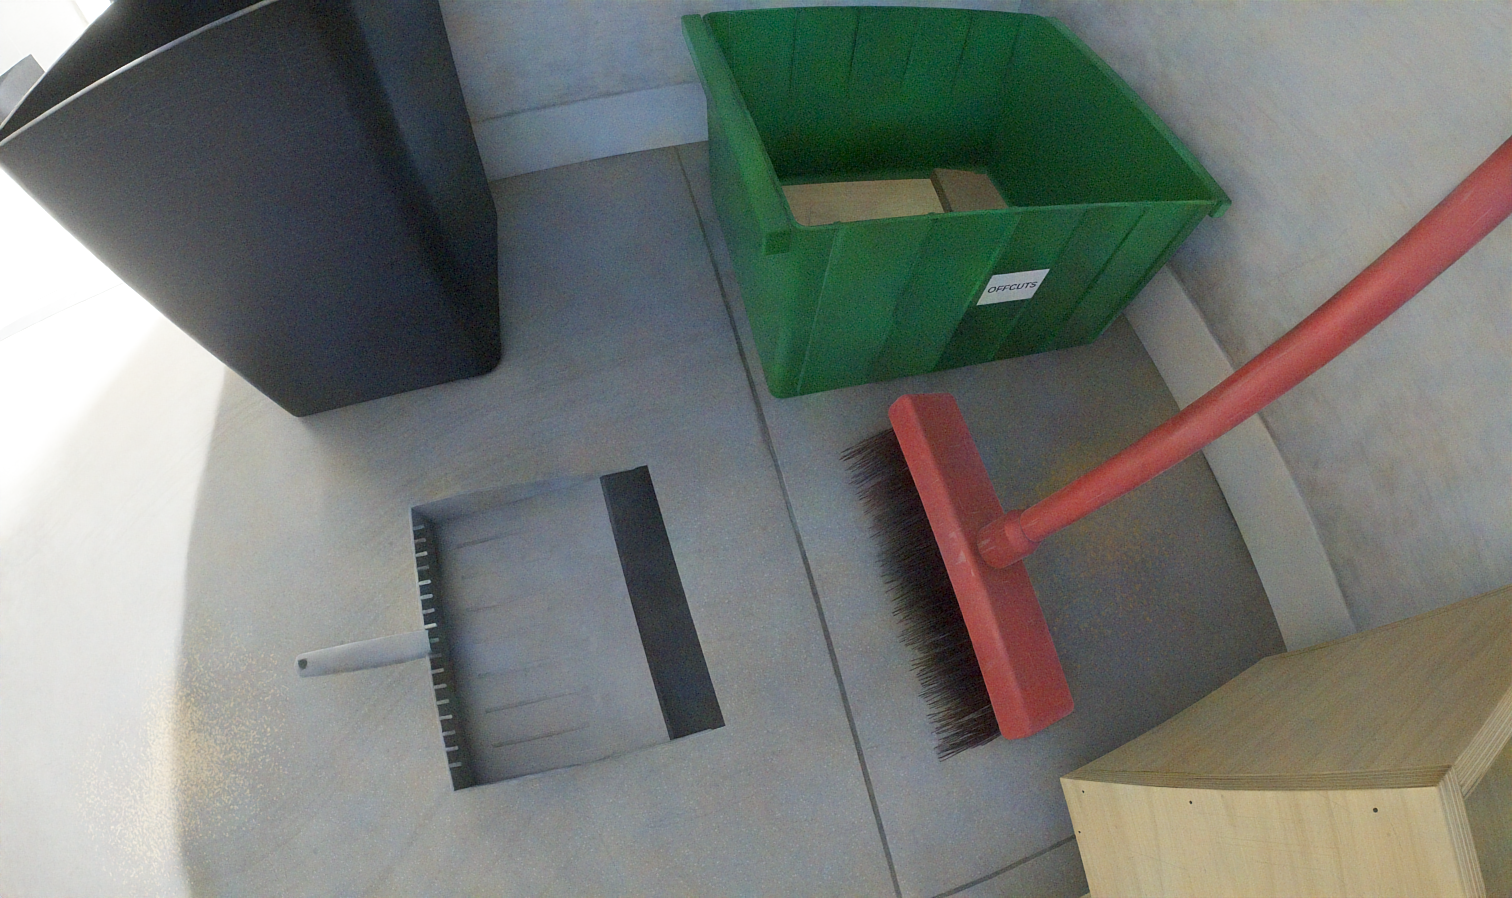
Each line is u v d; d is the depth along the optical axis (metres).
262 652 0.459
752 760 0.429
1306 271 0.385
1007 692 0.348
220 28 0.223
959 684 0.395
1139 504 0.523
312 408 0.569
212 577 0.492
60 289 0.718
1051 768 0.411
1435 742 0.118
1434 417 0.275
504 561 0.507
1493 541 0.222
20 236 0.820
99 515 0.519
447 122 0.484
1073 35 0.538
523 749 0.429
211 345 0.438
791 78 0.605
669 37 0.644
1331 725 0.197
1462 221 0.118
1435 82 0.212
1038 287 0.476
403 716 0.441
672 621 0.482
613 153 0.767
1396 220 0.282
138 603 0.472
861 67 0.604
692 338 0.622
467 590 0.494
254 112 0.279
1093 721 0.427
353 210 0.371
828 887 0.377
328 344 0.488
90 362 0.632
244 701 0.435
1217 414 0.238
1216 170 0.460
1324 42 0.294
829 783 0.418
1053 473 0.542
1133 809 0.282
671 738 0.434
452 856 0.385
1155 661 0.447
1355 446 0.358
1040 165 0.644
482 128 0.679
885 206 0.669
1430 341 0.271
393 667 0.461
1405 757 0.126
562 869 0.385
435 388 0.598
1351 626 0.354
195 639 0.460
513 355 0.616
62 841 0.330
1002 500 0.531
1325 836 0.142
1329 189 0.339
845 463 0.553
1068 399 0.583
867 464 0.521
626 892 0.377
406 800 0.406
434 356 0.549
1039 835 0.384
